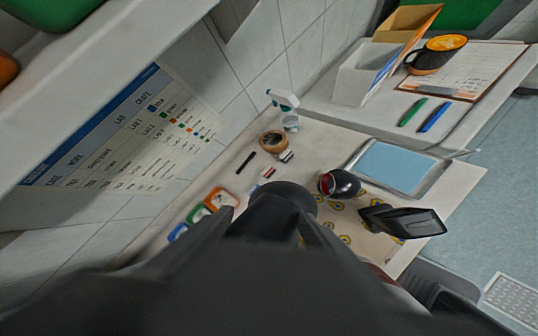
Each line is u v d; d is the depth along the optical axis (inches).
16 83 3.01
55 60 2.64
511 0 21.55
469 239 34.94
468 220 36.15
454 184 13.59
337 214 15.48
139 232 19.17
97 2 3.30
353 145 17.70
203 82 12.44
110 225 15.29
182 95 11.75
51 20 3.08
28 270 12.43
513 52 17.76
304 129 20.56
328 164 17.76
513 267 31.53
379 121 19.70
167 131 12.81
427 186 13.92
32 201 9.72
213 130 16.41
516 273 31.12
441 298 25.79
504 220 34.38
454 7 20.63
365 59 18.90
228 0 8.17
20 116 2.46
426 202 13.71
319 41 19.51
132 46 2.82
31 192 9.40
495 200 36.03
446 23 22.30
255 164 20.87
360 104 20.45
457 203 13.05
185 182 19.11
